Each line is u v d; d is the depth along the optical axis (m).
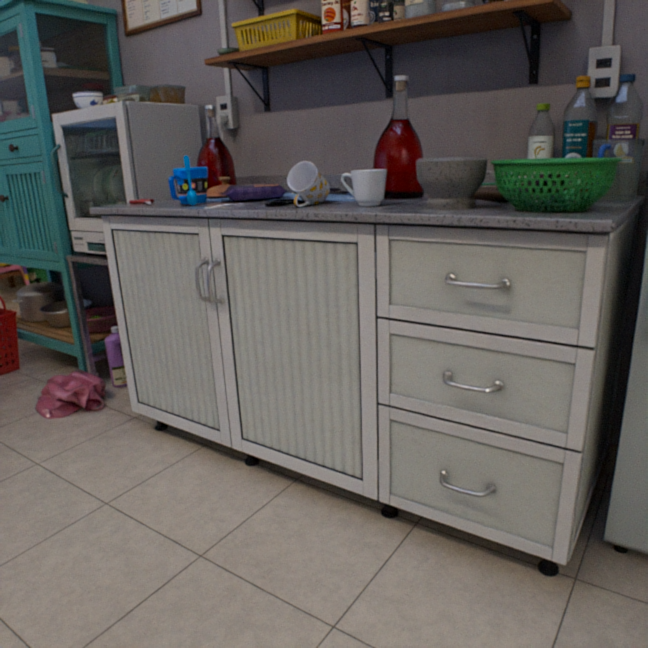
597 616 1.085
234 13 1.908
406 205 1.250
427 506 1.281
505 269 1.024
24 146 2.182
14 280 4.540
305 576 1.244
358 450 1.361
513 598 1.148
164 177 1.980
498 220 0.971
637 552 1.255
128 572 1.274
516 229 1.001
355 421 1.341
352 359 1.294
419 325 1.158
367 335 1.243
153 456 1.794
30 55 1.992
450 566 1.253
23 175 2.255
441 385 1.173
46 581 1.248
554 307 0.990
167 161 1.981
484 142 1.535
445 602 1.149
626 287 1.377
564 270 0.962
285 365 1.428
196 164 2.096
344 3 1.570
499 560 1.262
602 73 1.283
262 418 1.537
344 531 1.393
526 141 1.468
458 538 1.345
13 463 1.775
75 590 1.219
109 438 1.925
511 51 1.426
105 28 2.244
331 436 1.404
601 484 1.528
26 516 1.494
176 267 1.577
